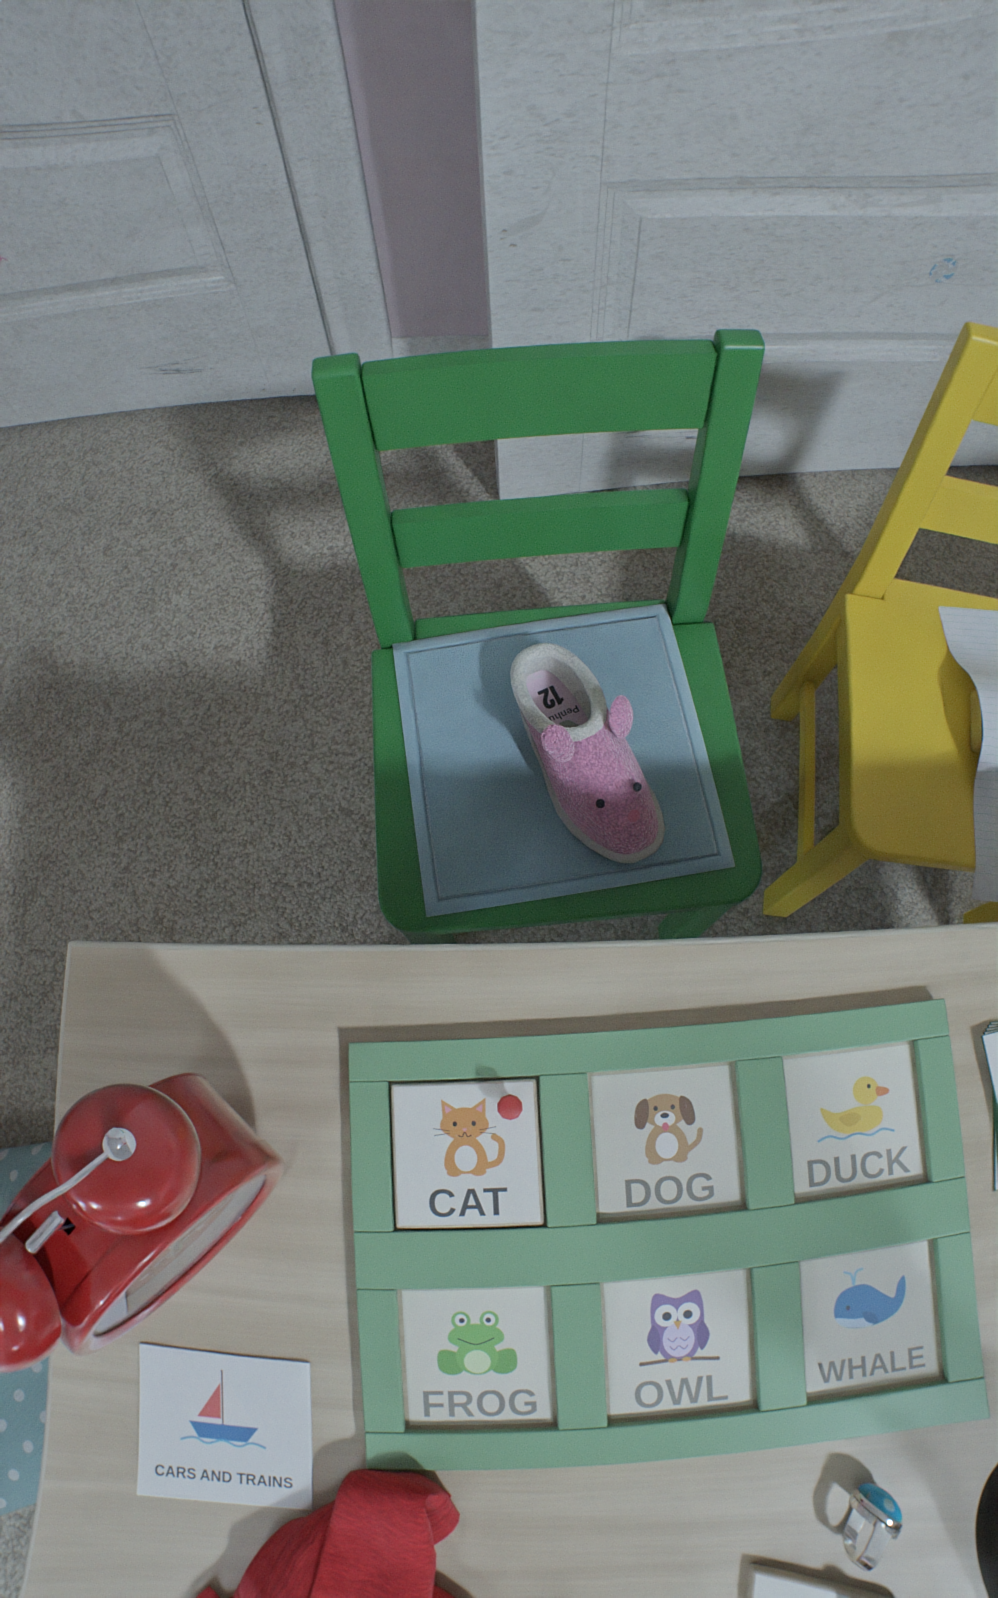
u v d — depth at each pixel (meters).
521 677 0.626
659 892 0.615
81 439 1.200
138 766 0.993
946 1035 0.373
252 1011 0.398
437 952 0.406
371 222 0.878
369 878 0.936
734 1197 0.357
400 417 0.492
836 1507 0.308
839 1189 0.356
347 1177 0.370
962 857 0.615
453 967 0.403
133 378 1.129
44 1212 0.250
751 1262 0.342
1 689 1.042
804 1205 0.349
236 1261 0.357
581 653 0.682
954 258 0.750
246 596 1.071
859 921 0.900
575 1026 0.392
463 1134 0.367
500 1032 0.392
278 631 1.050
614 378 0.475
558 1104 0.370
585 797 0.596
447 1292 0.347
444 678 0.678
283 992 0.401
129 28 0.668
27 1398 0.657
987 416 0.513
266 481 1.140
